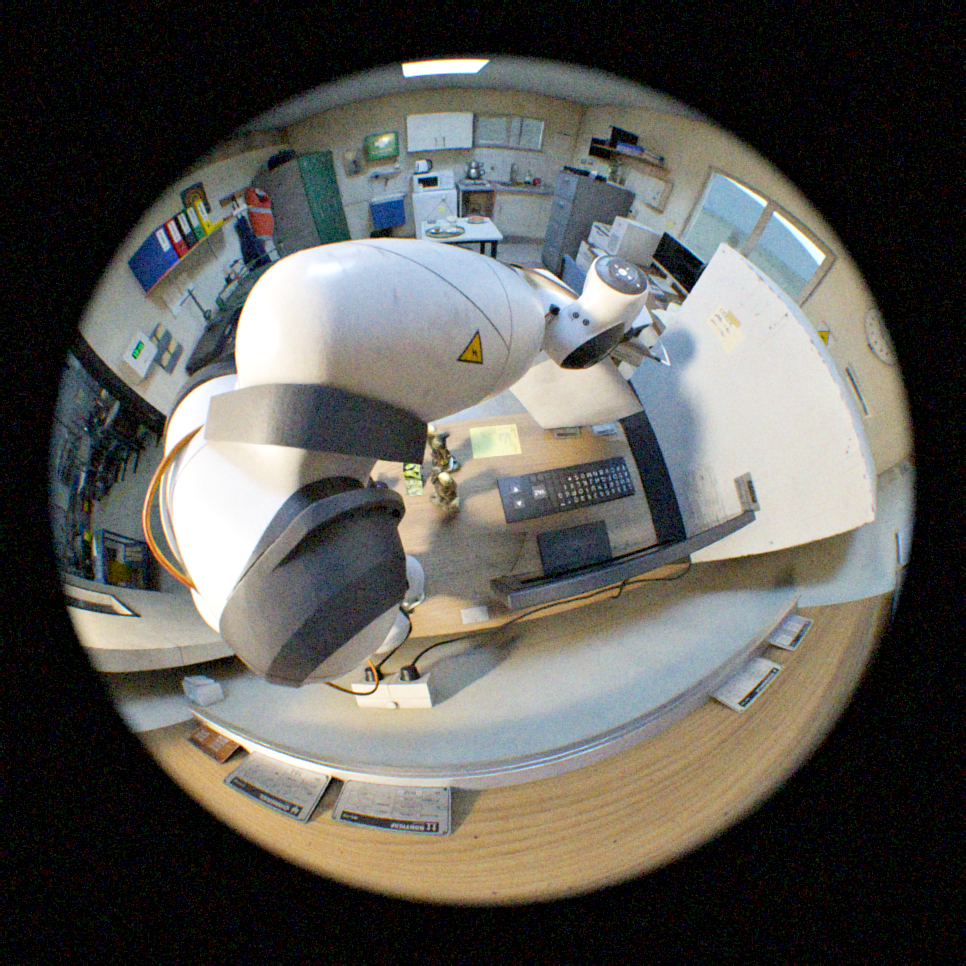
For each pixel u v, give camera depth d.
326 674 0.076
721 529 0.351
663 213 1.078
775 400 0.288
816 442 0.204
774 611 0.254
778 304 0.194
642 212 1.276
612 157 0.936
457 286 0.089
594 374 0.622
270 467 0.077
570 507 0.776
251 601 0.061
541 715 0.289
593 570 0.338
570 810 0.085
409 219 2.387
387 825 0.070
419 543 0.743
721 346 0.389
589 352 0.296
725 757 0.061
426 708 0.352
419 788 0.128
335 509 0.078
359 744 0.222
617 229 1.217
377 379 0.083
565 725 0.247
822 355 0.149
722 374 0.414
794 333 0.188
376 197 1.866
